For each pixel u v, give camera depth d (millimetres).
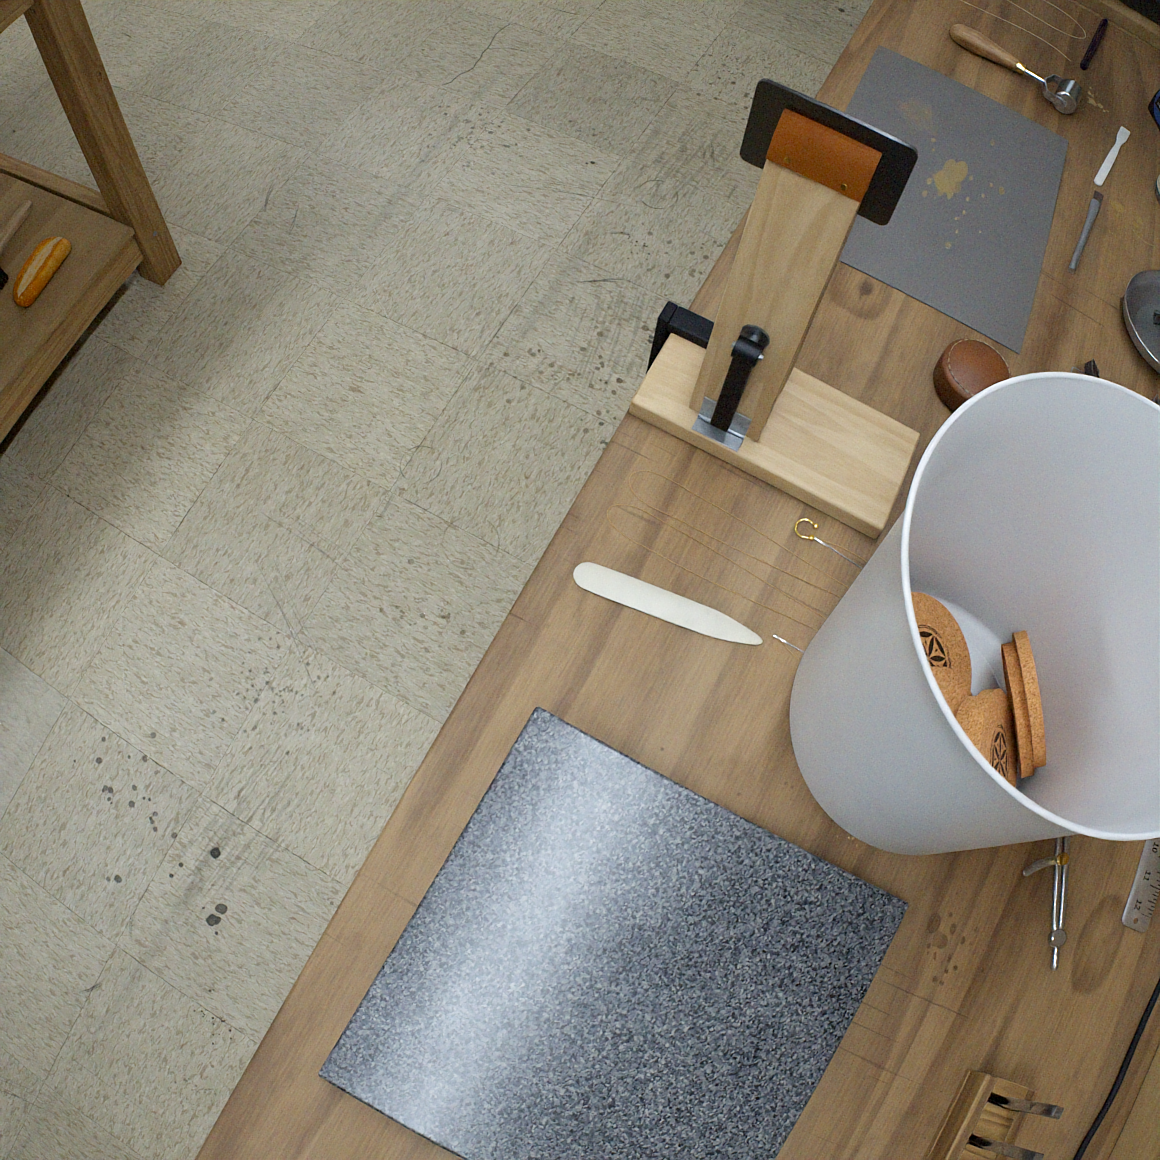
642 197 1998
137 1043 1375
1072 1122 611
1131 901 674
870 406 820
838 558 769
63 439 1748
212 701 1588
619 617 744
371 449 1762
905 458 779
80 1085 1337
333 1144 597
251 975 1434
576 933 632
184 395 1789
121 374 1802
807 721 660
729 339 687
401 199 1972
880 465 775
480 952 625
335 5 2217
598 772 671
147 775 1537
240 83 2102
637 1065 601
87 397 1782
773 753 713
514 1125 583
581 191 1996
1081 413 508
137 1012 1395
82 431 1755
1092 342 864
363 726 1588
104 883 1467
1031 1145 605
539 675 726
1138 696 573
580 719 716
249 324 1849
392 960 619
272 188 1977
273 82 2103
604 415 1805
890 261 877
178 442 1753
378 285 1890
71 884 1461
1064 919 665
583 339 1862
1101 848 692
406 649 1637
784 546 770
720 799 699
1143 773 518
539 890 641
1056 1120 612
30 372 1630
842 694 574
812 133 514
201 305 1863
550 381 1826
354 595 1665
